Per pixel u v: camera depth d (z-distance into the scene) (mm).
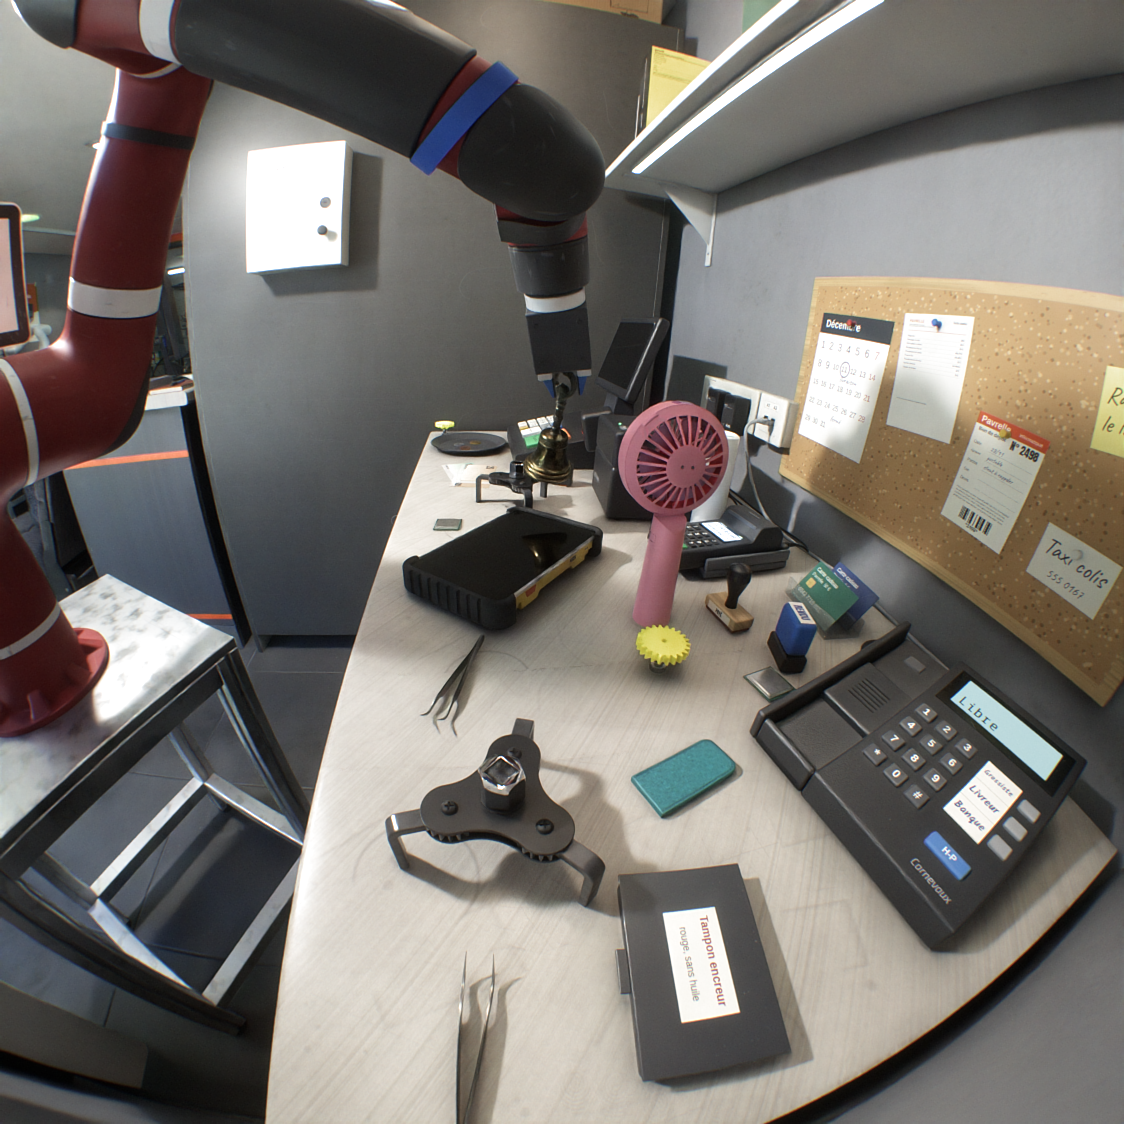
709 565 549
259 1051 435
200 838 776
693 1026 146
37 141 817
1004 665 355
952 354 389
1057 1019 72
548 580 490
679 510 423
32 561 326
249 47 136
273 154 696
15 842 205
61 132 855
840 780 260
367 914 196
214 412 1008
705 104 456
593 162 251
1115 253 190
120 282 288
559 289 416
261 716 563
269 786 614
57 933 222
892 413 492
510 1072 133
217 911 643
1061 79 158
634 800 284
